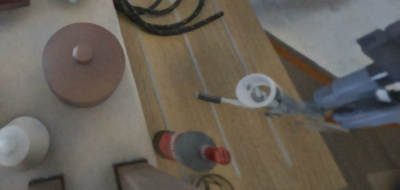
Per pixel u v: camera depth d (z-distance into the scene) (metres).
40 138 0.242
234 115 0.351
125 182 0.222
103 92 0.236
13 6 0.296
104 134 0.296
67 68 0.240
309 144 0.335
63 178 0.267
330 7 0.462
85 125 0.301
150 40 0.398
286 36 0.439
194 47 0.393
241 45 0.393
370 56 0.202
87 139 0.294
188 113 0.353
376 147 1.007
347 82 0.230
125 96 0.314
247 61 0.382
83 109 0.308
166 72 0.377
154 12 0.401
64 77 0.238
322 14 0.456
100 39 0.254
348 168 0.978
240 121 0.347
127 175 0.218
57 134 0.297
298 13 0.458
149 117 0.351
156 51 0.391
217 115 0.351
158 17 0.415
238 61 0.383
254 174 0.321
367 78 0.214
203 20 0.401
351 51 0.427
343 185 0.315
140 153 0.288
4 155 0.208
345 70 0.414
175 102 0.359
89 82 0.236
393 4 0.463
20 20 0.360
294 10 0.460
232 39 0.396
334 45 0.432
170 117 0.351
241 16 0.414
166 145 0.275
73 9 0.366
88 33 0.257
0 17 0.362
